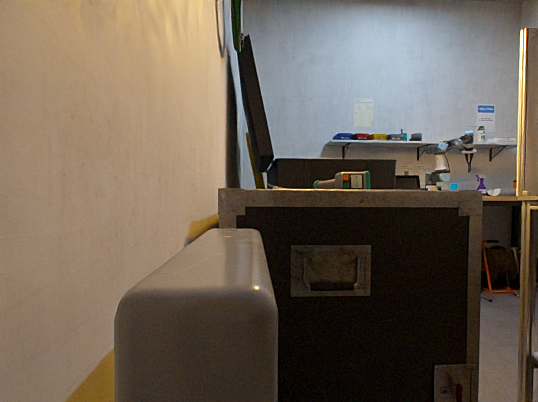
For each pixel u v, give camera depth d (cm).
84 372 17.8
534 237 115.7
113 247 21.4
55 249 15.1
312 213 52.5
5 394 12.1
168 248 35.5
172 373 10.4
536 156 119.7
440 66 303.9
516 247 280.7
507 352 162.2
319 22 295.9
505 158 310.0
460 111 306.1
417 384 54.3
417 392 54.4
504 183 310.6
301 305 52.8
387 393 54.0
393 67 301.1
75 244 16.8
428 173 250.6
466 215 53.8
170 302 10.6
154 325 10.3
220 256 16.7
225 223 51.5
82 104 17.4
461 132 306.7
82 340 17.5
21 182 12.8
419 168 304.9
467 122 306.8
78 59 17.0
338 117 299.1
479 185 297.4
